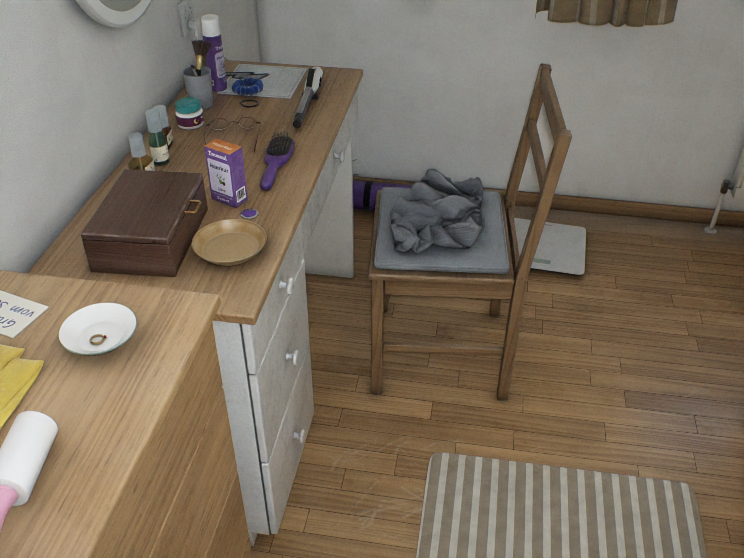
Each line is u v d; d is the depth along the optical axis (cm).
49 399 100.0
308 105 198.5
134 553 98.1
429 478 201.8
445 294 201.7
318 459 207.3
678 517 192.0
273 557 184.1
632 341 244.0
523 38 266.1
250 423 157.4
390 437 213.3
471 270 197.0
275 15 276.0
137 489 97.1
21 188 145.3
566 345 242.5
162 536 107.4
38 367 103.6
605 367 234.8
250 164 179.8
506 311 255.4
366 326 249.5
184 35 212.1
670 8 234.1
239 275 146.8
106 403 99.5
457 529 189.6
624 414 219.9
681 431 214.8
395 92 286.7
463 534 188.5
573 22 259.8
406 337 245.4
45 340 108.9
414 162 303.7
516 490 198.7
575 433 214.4
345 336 245.8
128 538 95.8
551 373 232.8
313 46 280.9
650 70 265.3
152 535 103.6
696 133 276.5
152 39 194.2
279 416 171.0
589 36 261.7
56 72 152.7
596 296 261.6
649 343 243.2
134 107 188.5
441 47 273.1
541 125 285.0
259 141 188.6
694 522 190.8
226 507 137.3
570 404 222.9
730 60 258.4
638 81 268.5
